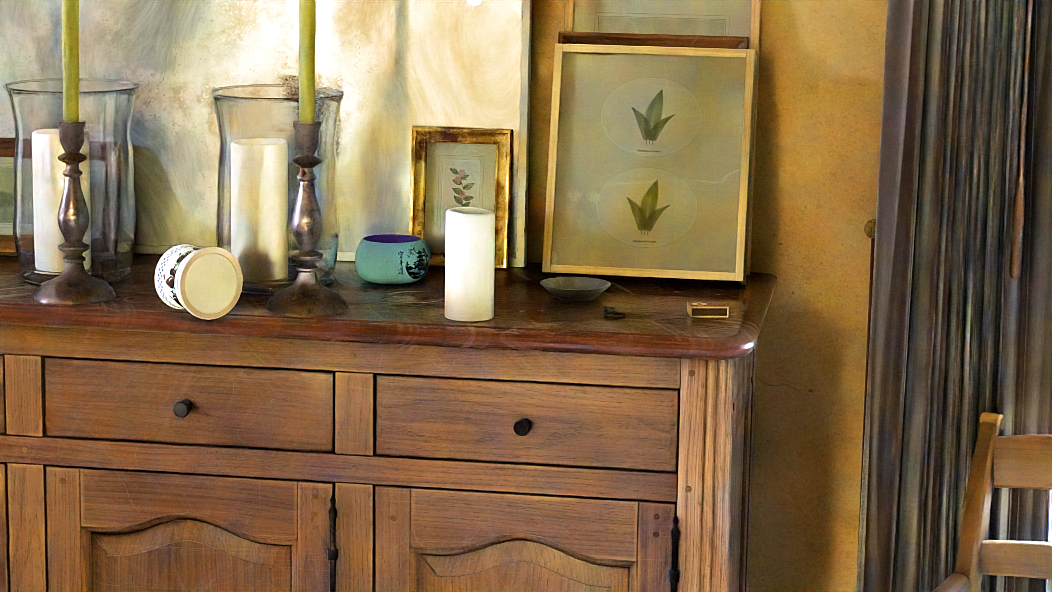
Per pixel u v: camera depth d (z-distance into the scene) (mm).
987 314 3514
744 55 3572
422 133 3701
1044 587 3598
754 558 3832
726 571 3326
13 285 3510
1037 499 3588
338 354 3321
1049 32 3456
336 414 3337
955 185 3537
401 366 3309
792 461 3793
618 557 3309
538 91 3751
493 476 3317
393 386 3316
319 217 3346
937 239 3500
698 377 3242
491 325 3279
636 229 3588
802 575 3824
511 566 3340
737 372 3399
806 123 3692
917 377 3571
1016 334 3576
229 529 3398
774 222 3728
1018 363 3589
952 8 3468
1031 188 3529
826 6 3655
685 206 3579
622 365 3258
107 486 3413
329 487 3358
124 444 3396
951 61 3473
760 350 3769
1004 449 3489
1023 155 3465
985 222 3556
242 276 3318
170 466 3391
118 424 3392
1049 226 3501
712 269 3566
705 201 3575
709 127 3583
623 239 3590
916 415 3579
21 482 3433
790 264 3736
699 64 3592
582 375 3270
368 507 3355
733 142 3576
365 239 3594
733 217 3567
